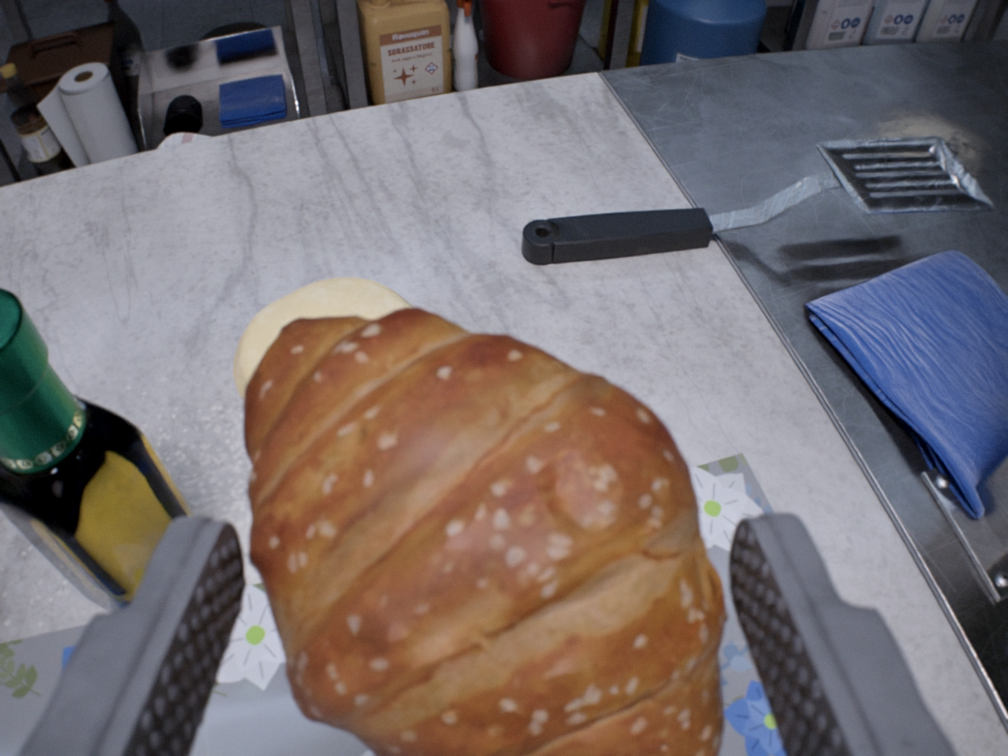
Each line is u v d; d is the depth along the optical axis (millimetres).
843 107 610
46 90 1524
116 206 518
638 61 2160
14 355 220
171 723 102
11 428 235
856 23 1925
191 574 118
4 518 376
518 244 499
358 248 495
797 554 122
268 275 480
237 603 135
